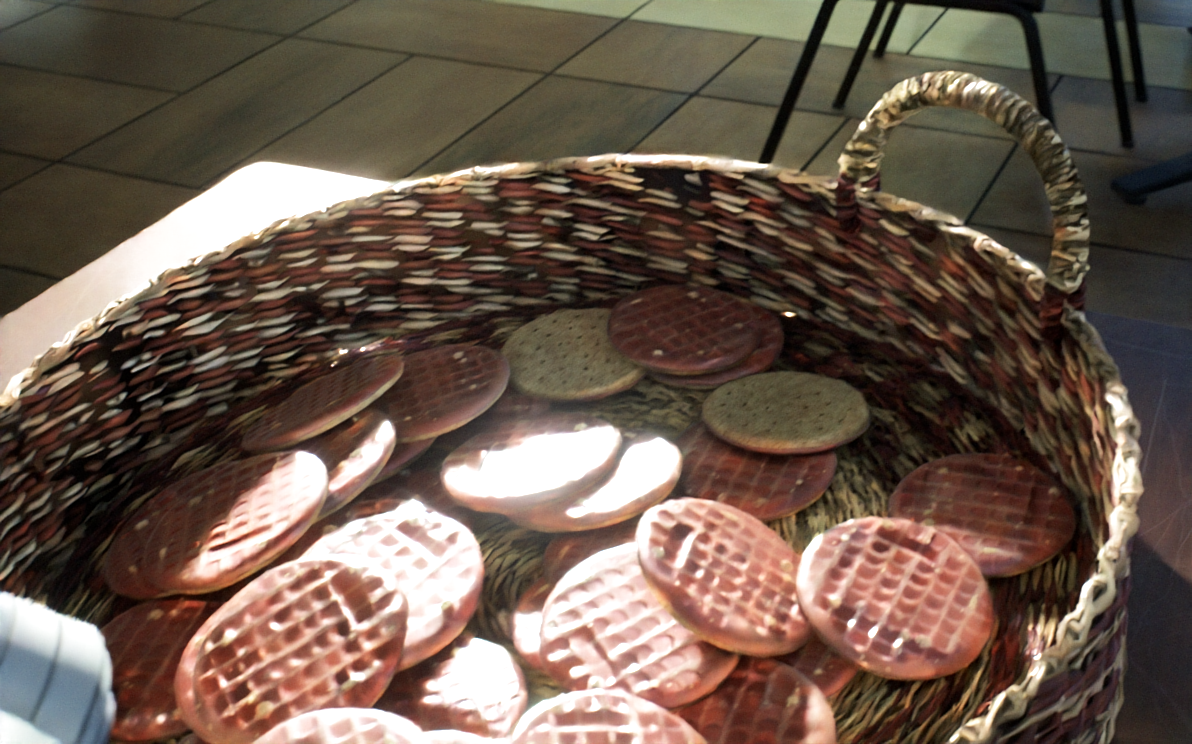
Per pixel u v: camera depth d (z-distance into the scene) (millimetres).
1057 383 589
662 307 679
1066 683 424
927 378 658
